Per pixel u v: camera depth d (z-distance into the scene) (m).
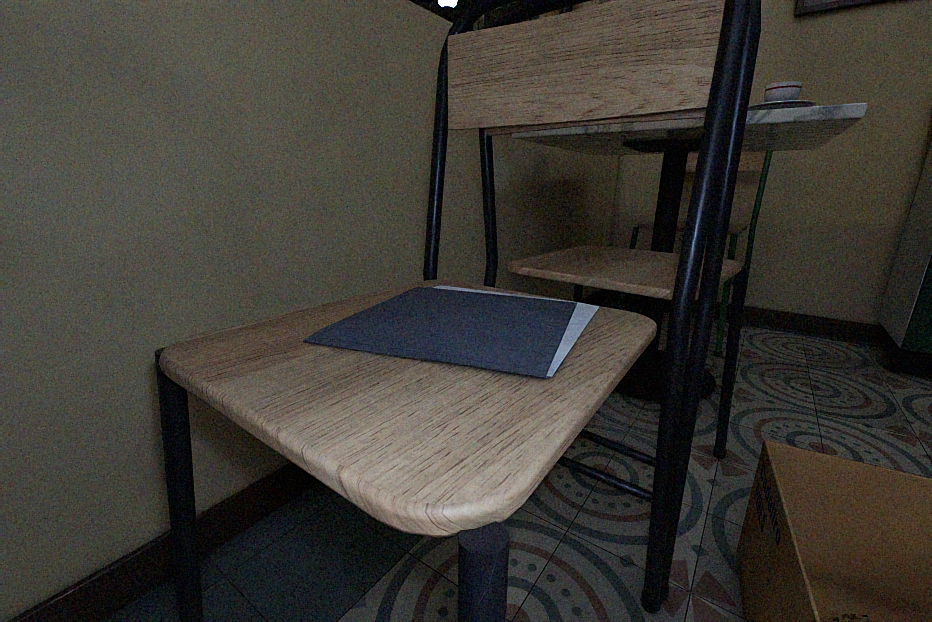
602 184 1.965
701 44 0.412
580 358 0.341
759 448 0.991
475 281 1.219
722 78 0.398
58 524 0.529
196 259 0.606
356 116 0.786
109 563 0.583
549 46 0.514
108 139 0.504
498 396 0.277
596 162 1.851
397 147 0.883
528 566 0.673
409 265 0.977
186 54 0.553
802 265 1.781
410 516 0.180
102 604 0.574
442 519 0.179
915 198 1.523
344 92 0.756
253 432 0.250
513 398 0.274
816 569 0.651
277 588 0.630
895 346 1.411
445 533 0.181
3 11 0.422
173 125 0.555
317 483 0.850
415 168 0.938
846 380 1.355
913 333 1.327
